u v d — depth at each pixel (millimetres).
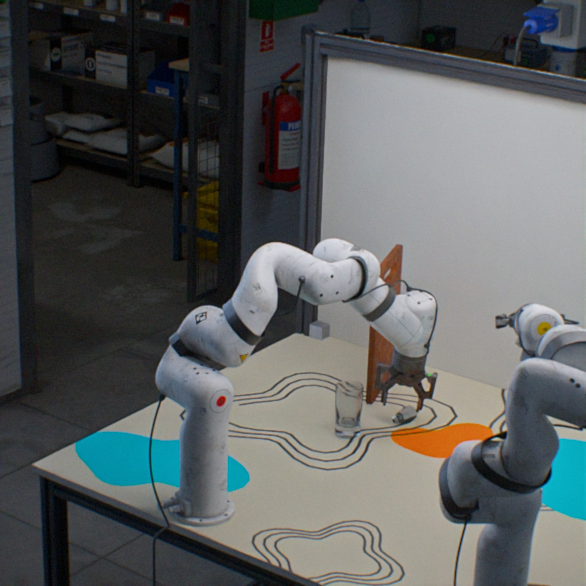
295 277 2971
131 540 4651
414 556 2933
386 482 3212
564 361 2453
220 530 3001
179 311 6409
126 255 7027
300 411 3521
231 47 6091
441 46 6901
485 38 6991
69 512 4795
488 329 3653
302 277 2943
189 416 2943
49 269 6823
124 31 8295
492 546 2611
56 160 8126
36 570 4465
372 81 3650
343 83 3700
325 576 2855
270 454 3314
